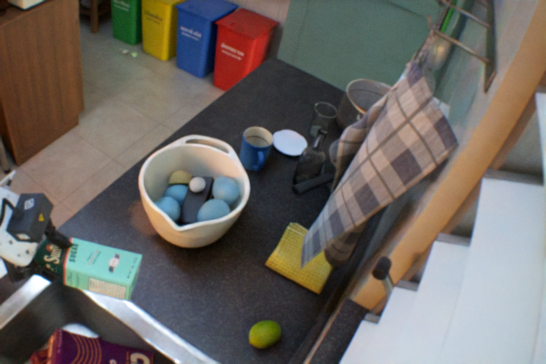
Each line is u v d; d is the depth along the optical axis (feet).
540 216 0.907
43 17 5.980
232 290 2.982
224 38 8.518
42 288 2.775
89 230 3.192
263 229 3.404
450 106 2.286
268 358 2.625
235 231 3.360
